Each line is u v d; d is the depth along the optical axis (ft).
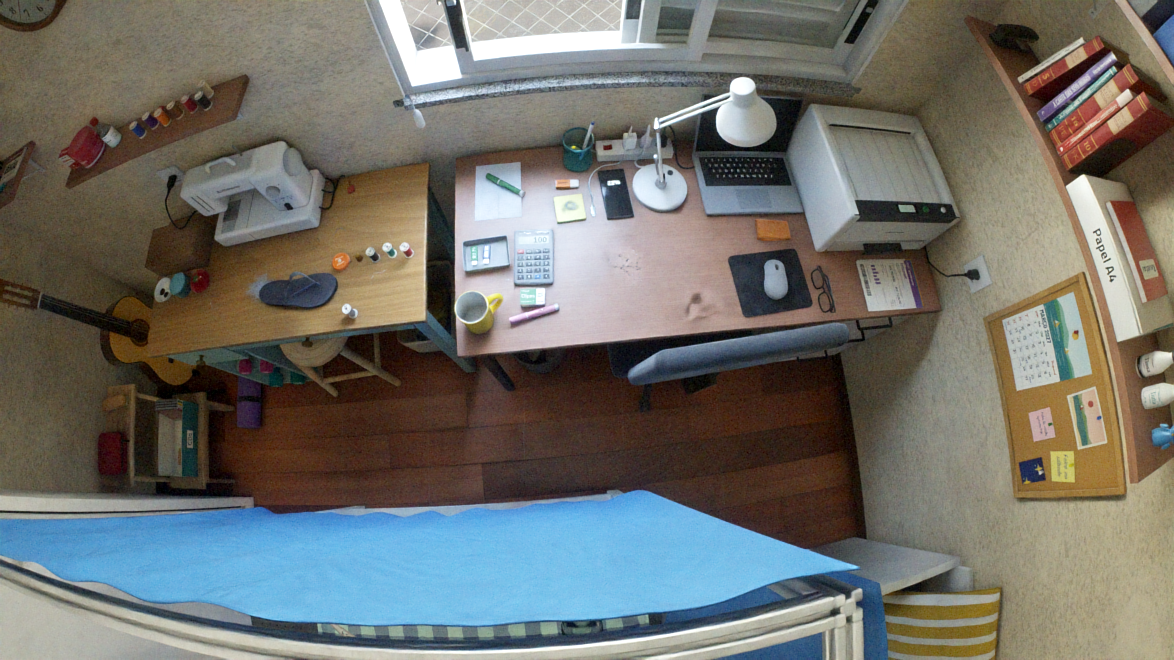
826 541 5.709
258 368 5.214
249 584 0.909
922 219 3.407
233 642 0.693
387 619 0.757
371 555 1.437
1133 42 1.311
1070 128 1.767
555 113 3.835
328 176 4.142
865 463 5.582
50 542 0.950
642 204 4.064
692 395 6.169
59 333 3.808
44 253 3.511
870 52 3.149
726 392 6.186
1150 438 1.496
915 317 4.437
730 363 2.893
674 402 6.143
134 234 4.090
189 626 0.690
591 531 1.824
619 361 4.682
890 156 3.625
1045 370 2.694
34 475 3.144
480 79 3.368
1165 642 1.219
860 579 0.819
